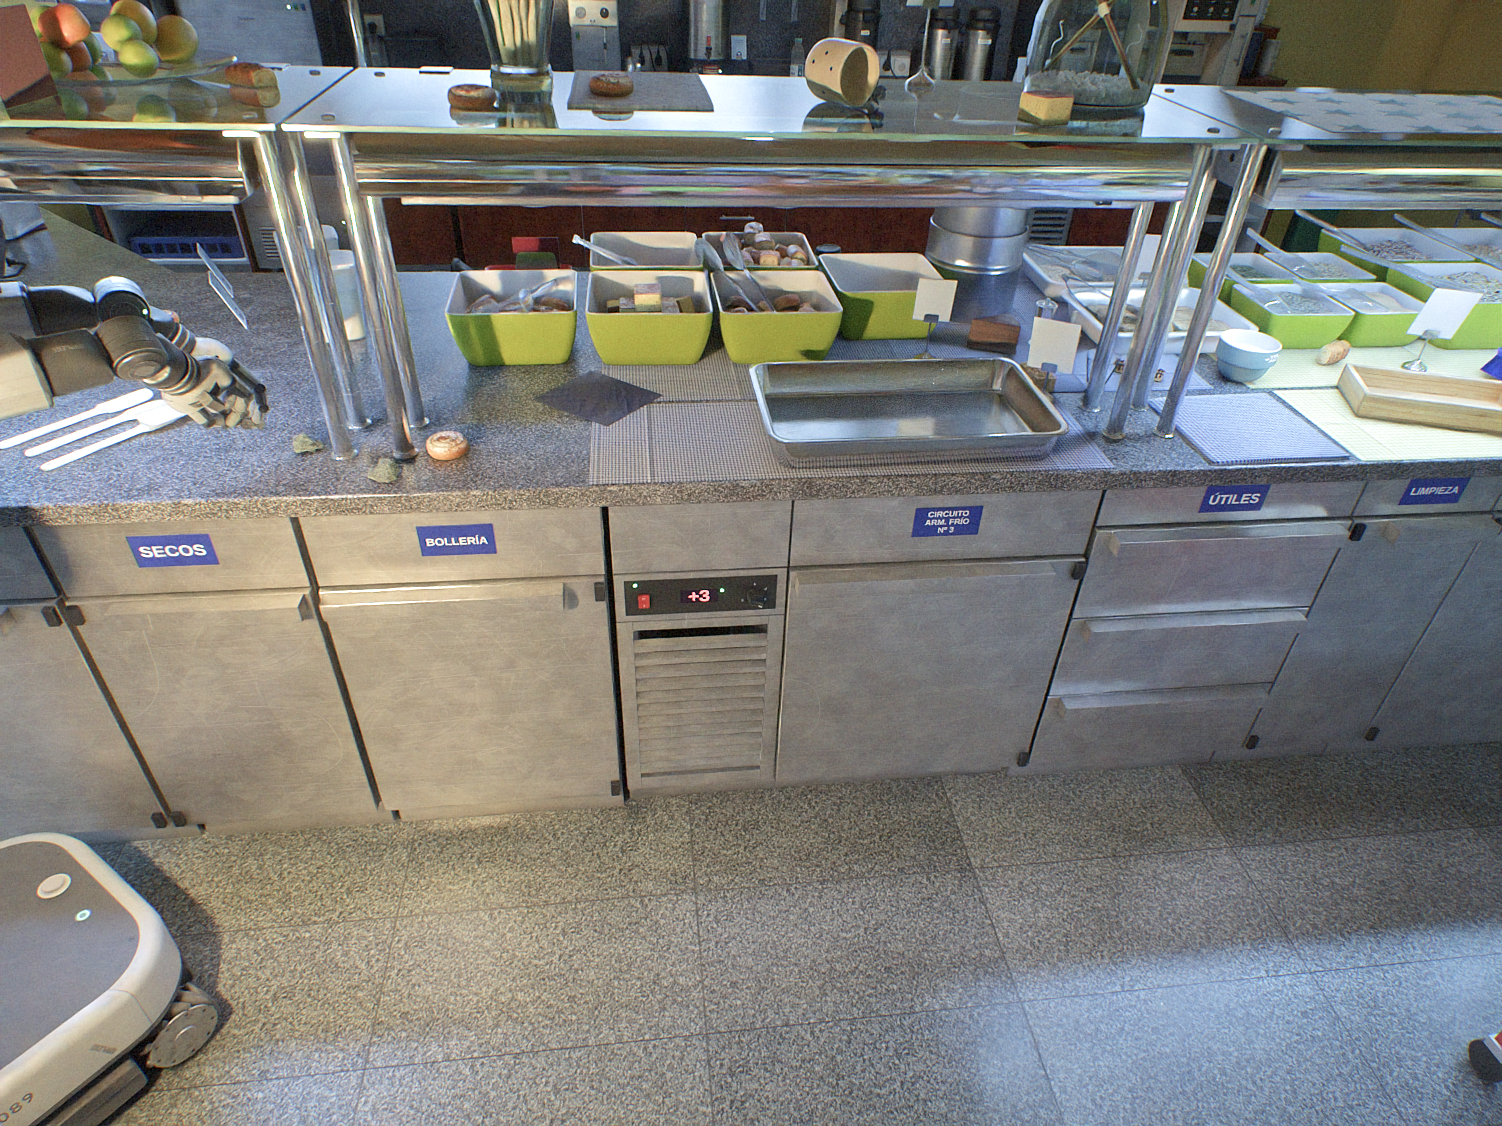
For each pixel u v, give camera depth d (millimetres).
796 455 1566
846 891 1968
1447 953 1905
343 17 4475
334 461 1561
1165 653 1955
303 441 1562
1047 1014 1769
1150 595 1852
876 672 1879
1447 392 1905
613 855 2019
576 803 2105
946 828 2110
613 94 1412
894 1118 1609
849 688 1896
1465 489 1805
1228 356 1921
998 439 1598
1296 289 2207
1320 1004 1806
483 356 1858
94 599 1566
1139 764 2276
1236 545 1754
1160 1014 1777
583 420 1711
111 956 1515
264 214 4417
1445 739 2367
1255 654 1990
